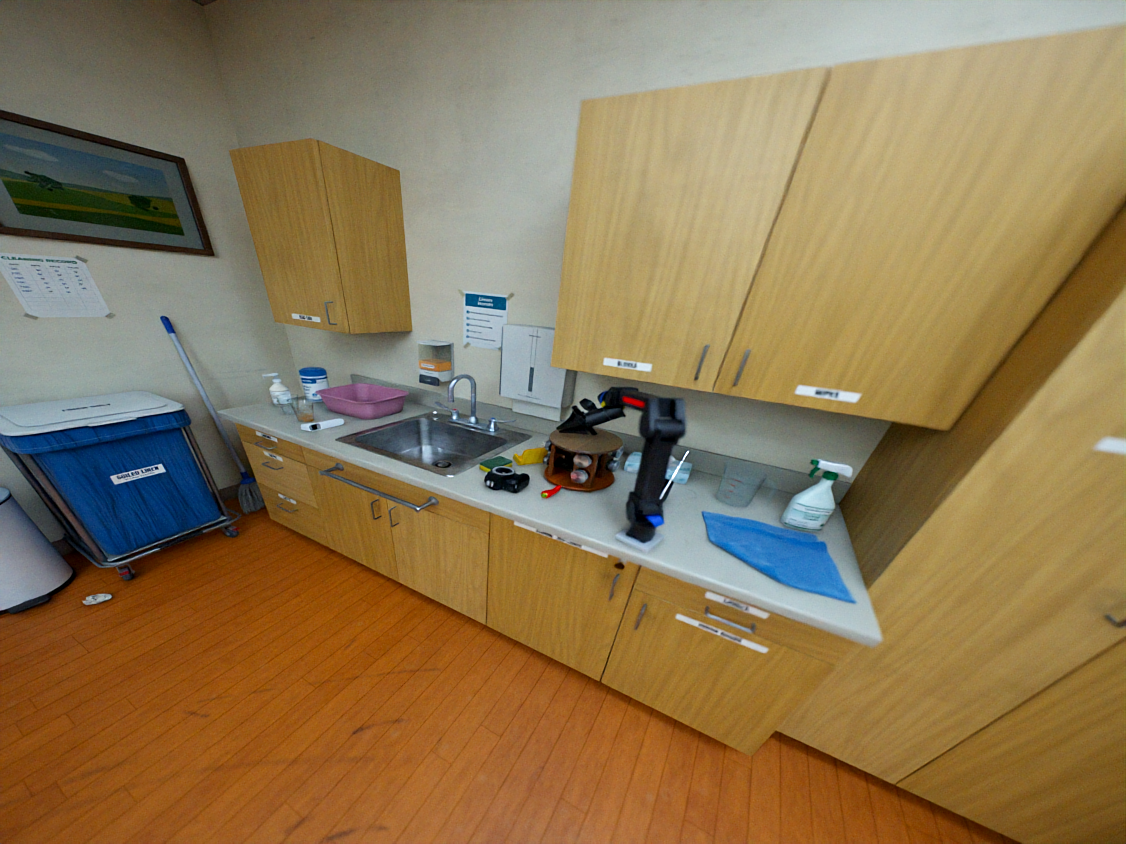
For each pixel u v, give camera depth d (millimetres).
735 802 1047
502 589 1286
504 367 1488
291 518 1843
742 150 736
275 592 1618
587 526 997
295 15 1360
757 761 1147
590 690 1316
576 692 1306
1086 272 592
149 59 1450
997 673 799
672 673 1082
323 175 1232
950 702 872
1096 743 771
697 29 921
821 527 1045
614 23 984
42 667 1250
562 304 1035
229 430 2129
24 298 1400
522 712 1230
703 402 1299
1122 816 809
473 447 1649
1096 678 722
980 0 732
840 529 1079
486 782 1048
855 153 671
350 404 1602
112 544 1549
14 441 1238
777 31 865
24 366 1455
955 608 781
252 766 1042
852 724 1021
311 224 1321
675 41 947
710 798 1051
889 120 637
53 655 1291
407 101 1312
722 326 883
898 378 779
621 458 1447
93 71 1356
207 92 1607
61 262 1442
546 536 1072
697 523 1052
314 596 1613
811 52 856
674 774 1099
